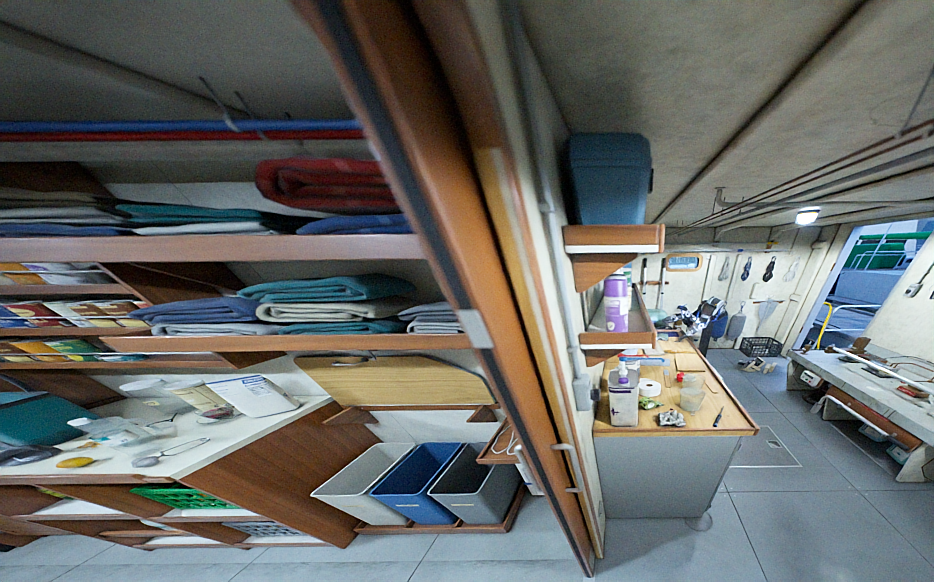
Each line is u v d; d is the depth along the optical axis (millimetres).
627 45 379
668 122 604
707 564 1295
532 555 1340
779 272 3387
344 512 1377
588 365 864
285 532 1399
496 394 412
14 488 1068
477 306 312
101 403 1262
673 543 1389
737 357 3845
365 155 590
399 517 1407
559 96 501
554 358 467
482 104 254
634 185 534
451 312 787
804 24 347
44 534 1379
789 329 3649
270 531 1338
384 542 1406
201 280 849
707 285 3446
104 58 396
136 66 413
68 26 341
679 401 1168
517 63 307
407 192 236
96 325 898
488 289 330
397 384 1245
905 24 310
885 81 465
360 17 174
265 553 1359
